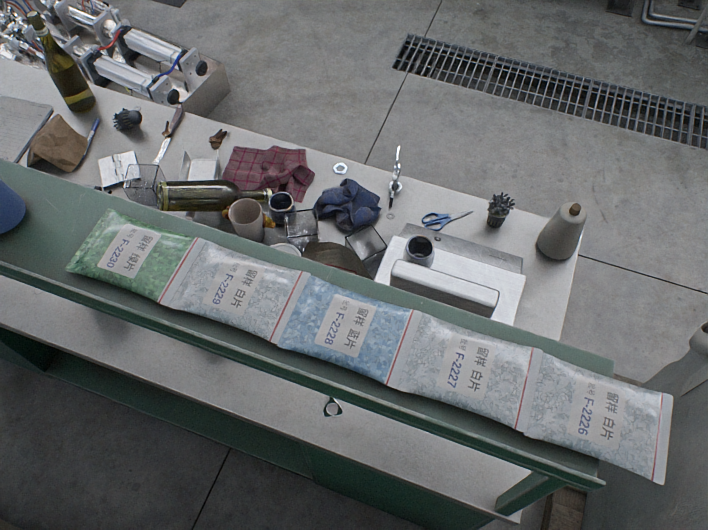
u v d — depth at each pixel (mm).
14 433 2075
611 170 2669
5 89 1739
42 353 1949
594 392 822
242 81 2952
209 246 956
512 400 821
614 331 2272
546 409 818
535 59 3034
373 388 852
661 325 2285
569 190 2612
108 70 2578
